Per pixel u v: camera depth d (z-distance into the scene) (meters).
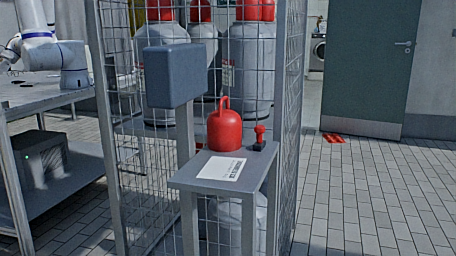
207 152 0.976
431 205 2.322
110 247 1.895
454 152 3.295
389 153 3.279
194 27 1.646
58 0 2.629
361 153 3.283
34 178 2.085
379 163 3.041
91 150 2.742
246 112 1.395
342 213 2.232
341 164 3.025
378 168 2.934
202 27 1.644
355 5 3.434
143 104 1.297
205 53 0.972
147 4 1.236
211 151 0.984
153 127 1.323
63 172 2.315
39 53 1.830
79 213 2.243
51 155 2.200
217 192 0.764
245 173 0.836
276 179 1.075
